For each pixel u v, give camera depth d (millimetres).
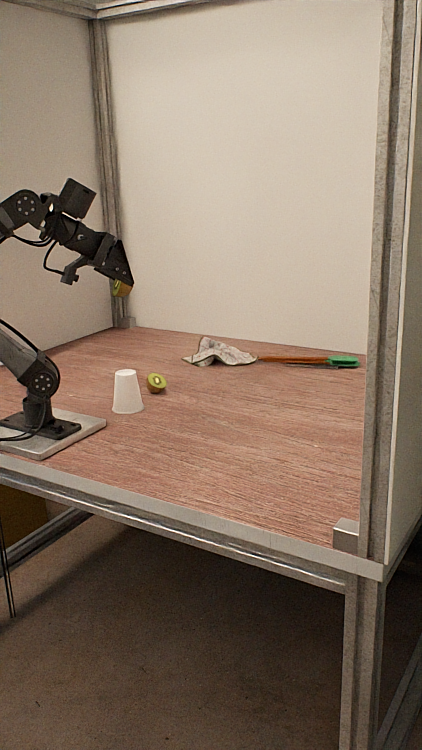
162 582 2234
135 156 2155
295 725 1651
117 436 1413
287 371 1802
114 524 2606
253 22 1819
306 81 1789
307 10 1734
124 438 1402
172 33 1958
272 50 1814
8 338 1350
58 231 1293
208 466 1259
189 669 1847
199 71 1948
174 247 2178
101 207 2233
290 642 1935
